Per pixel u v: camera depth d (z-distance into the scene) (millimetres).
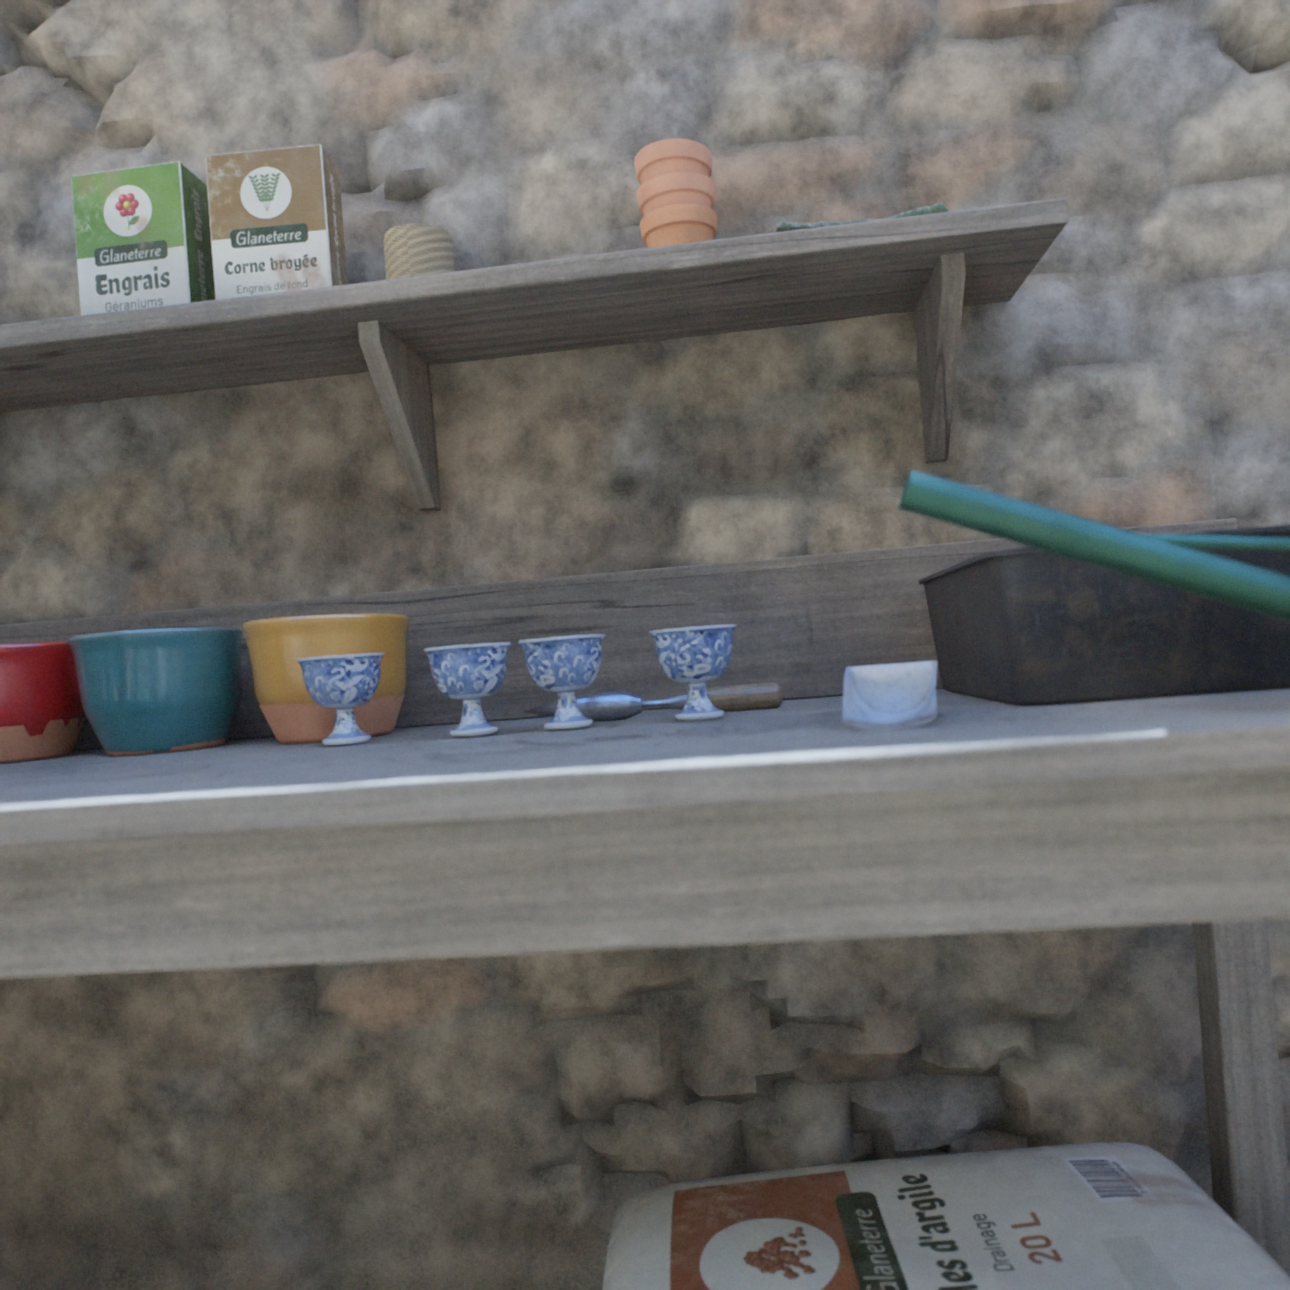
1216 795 572
